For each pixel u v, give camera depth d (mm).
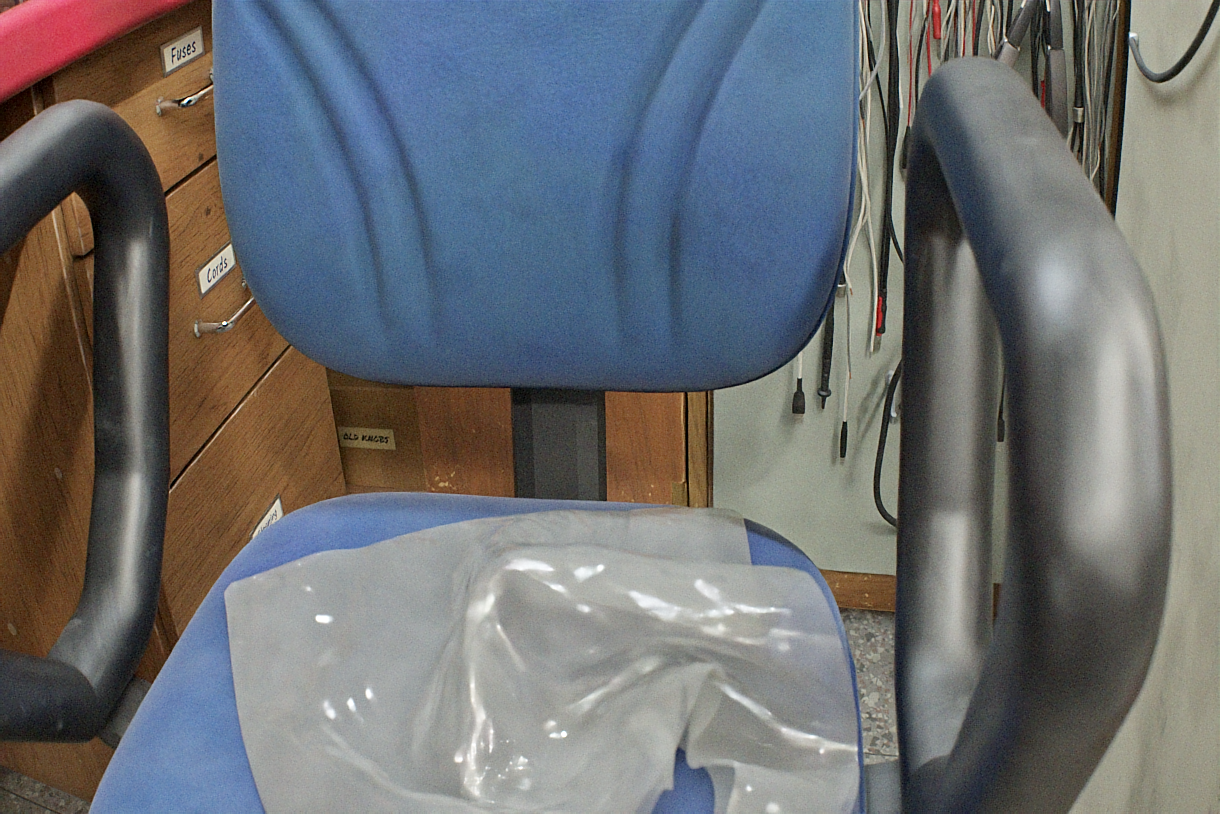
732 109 617
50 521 918
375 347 736
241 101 666
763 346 685
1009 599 324
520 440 845
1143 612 300
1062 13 963
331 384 1454
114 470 681
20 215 525
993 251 364
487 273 693
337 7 647
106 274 673
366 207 683
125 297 672
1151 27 809
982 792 374
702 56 615
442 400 1346
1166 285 792
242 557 711
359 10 647
